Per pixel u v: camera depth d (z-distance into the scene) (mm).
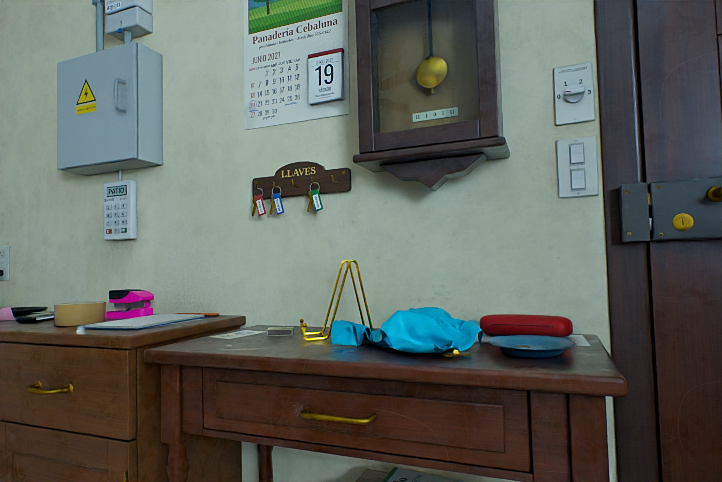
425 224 1010
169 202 1291
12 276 1543
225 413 775
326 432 708
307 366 694
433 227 1003
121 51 1245
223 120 1228
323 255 1103
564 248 903
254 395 755
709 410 798
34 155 1519
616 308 859
